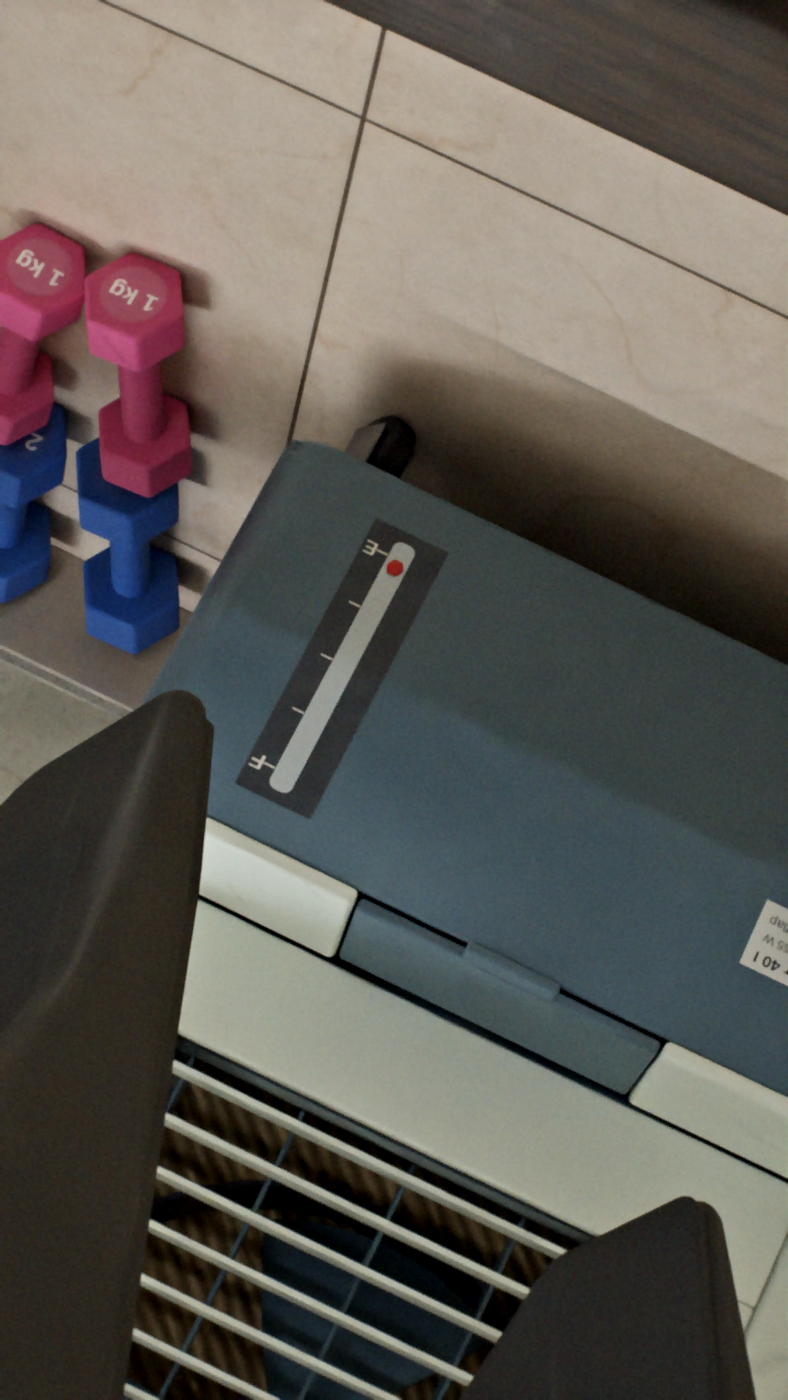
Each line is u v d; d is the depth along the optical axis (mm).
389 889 1795
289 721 1827
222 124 1797
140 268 1955
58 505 2327
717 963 1804
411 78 1679
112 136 1858
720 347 1771
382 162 1760
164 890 153
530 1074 1869
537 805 1829
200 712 166
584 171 1683
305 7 1664
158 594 2294
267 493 1899
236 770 1811
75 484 2284
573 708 1857
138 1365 2040
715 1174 1859
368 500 1894
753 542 1938
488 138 1696
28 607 2366
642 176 1664
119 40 1767
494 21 489
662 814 1838
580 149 1668
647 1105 1855
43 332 1984
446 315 1870
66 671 2349
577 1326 190
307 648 1848
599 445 1920
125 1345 131
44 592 2373
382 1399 1780
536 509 2022
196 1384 2041
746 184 497
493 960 1773
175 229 1919
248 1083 2170
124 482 2104
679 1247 189
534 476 1987
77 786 164
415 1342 1920
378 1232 1840
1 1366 122
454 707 1847
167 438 2087
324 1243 1962
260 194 1844
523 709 1852
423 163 1743
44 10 1772
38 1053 136
